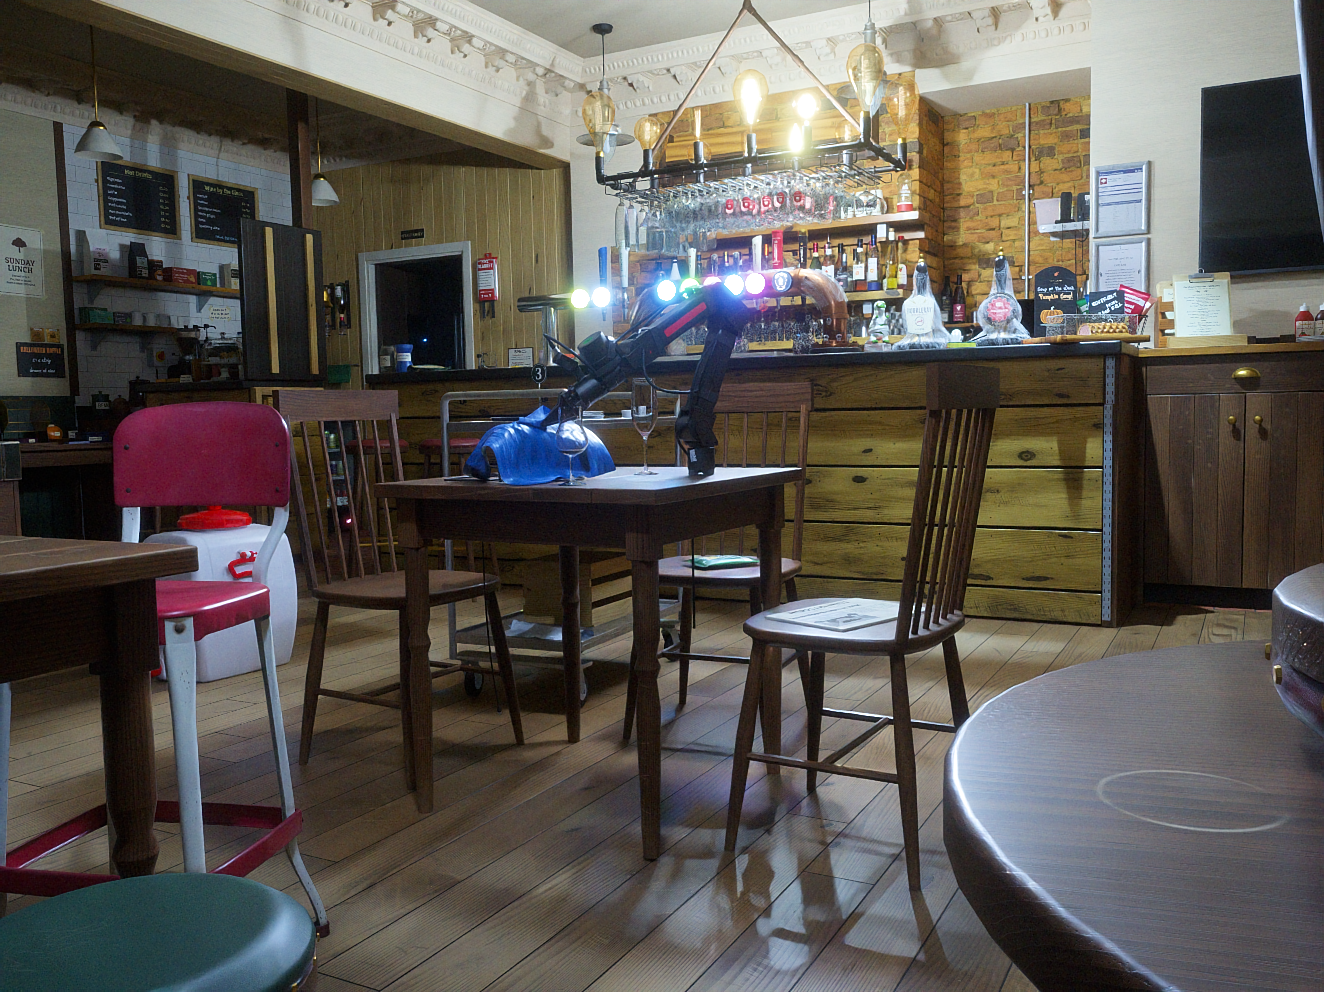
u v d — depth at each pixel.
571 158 7.354
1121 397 4.300
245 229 6.297
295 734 3.083
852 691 3.421
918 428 4.586
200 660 3.678
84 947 0.909
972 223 6.711
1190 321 4.731
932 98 6.361
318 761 2.836
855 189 6.470
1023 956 0.331
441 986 1.706
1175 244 5.094
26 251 6.790
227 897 0.992
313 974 0.946
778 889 2.025
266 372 6.449
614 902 1.986
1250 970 0.280
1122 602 4.468
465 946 1.833
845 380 4.715
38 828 2.408
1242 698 0.534
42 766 2.843
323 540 2.832
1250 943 0.294
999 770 0.436
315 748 2.948
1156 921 0.307
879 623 2.172
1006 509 4.442
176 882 1.026
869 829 2.303
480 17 6.021
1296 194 4.810
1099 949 0.296
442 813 2.447
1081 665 0.607
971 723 0.502
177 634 1.578
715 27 6.359
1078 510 4.313
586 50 6.715
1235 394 4.553
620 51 6.747
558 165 7.431
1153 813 0.388
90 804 2.552
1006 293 4.581
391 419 3.072
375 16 5.639
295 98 6.689
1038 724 0.498
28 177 6.794
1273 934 0.298
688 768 2.719
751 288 5.075
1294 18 4.807
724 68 6.647
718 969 1.740
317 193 7.253
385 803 2.518
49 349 6.918
